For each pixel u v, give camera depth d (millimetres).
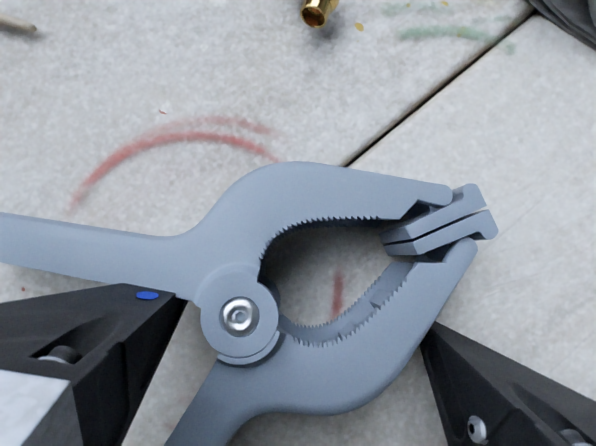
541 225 125
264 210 95
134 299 81
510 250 125
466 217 99
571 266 124
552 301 123
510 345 122
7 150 128
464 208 96
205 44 131
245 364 87
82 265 91
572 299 123
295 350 91
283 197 95
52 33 132
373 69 130
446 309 123
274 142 128
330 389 91
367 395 91
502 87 129
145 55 131
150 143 127
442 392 95
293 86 130
